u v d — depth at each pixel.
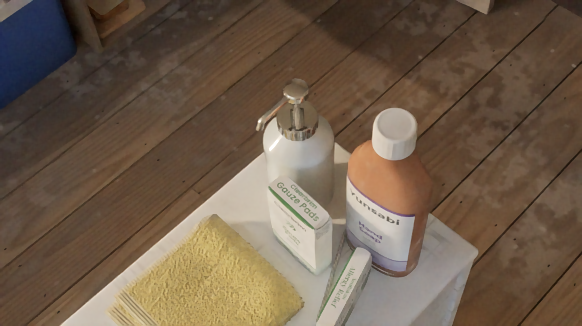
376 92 2.013
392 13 2.160
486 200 1.826
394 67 2.055
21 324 1.710
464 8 2.158
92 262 1.785
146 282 0.829
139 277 0.833
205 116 1.996
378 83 2.029
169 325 0.802
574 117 1.942
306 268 0.852
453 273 0.845
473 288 1.708
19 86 2.036
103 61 2.113
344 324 0.810
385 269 0.831
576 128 1.924
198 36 2.146
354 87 2.025
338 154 0.935
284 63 2.080
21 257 1.800
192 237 0.853
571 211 1.800
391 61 2.067
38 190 1.897
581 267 1.723
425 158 1.897
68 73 2.095
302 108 0.774
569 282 1.705
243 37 2.137
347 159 0.930
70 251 1.802
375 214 0.752
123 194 1.880
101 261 1.789
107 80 2.076
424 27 2.127
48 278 1.768
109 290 0.852
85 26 2.064
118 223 1.837
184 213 1.844
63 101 2.044
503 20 2.127
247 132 1.963
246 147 1.938
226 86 2.047
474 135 1.927
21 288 1.757
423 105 1.984
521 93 1.990
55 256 1.797
